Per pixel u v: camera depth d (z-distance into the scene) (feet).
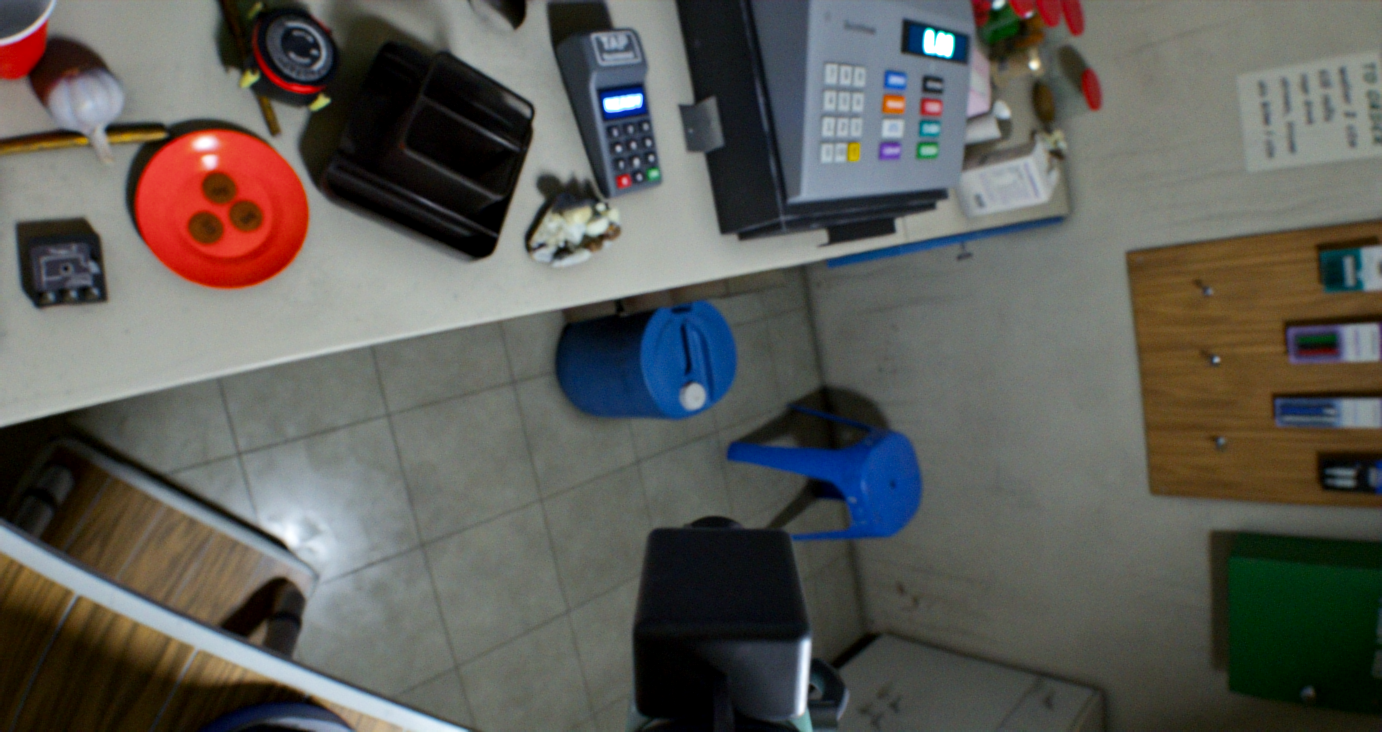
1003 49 4.837
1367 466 4.170
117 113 1.503
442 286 2.146
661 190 2.730
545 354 5.616
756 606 0.403
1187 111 4.721
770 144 2.627
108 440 3.687
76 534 3.218
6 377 1.409
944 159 3.229
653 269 2.691
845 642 8.029
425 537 4.930
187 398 3.981
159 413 3.875
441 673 4.953
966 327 6.470
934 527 7.237
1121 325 5.438
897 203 3.179
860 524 6.104
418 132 1.928
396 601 4.771
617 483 6.030
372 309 2.005
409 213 2.045
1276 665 4.577
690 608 0.401
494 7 2.197
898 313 6.982
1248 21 4.272
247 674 1.532
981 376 6.468
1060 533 6.210
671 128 2.775
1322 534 4.600
